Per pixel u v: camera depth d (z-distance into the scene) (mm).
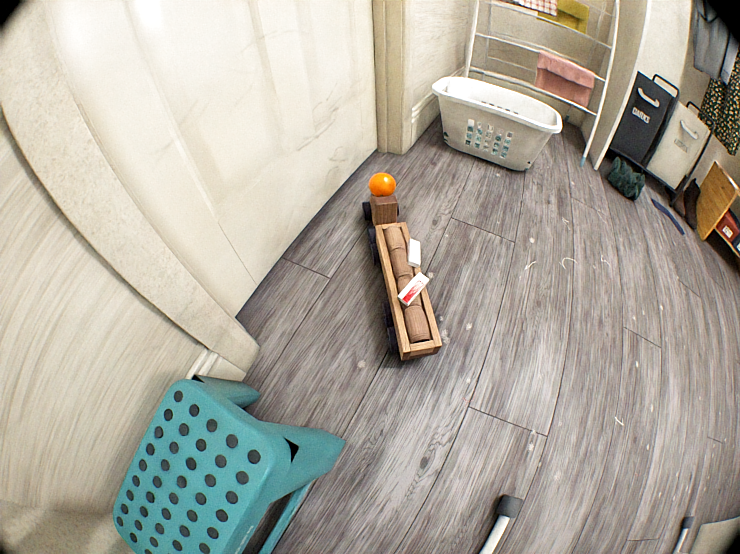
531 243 689
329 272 668
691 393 380
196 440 264
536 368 513
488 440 449
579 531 302
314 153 629
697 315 503
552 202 780
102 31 109
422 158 906
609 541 257
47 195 125
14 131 57
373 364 546
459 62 1169
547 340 543
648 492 288
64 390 180
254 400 493
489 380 511
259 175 507
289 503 338
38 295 140
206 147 364
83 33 87
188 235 403
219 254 488
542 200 785
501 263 658
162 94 252
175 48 219
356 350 564
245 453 259
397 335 502
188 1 179
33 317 136
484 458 432
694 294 548
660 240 690
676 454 308
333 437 449
